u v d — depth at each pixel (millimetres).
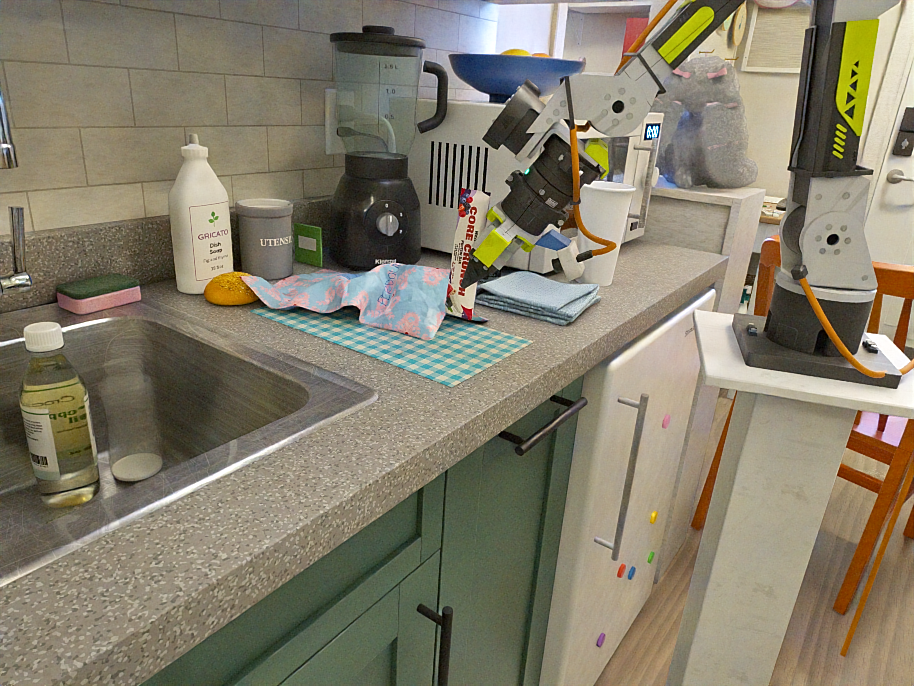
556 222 689
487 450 740
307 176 1153
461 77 1138
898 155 2831
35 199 809
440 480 669
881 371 635
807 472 710
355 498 488
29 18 754
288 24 1040
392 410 611
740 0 574
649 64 604
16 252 728
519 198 673
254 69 1011
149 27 866
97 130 847
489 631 915
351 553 587
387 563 628
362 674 659
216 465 501
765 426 706
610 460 1020
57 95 798
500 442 763
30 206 806
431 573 707
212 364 739
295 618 545
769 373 654
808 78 630
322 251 1167
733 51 3040
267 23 1008
